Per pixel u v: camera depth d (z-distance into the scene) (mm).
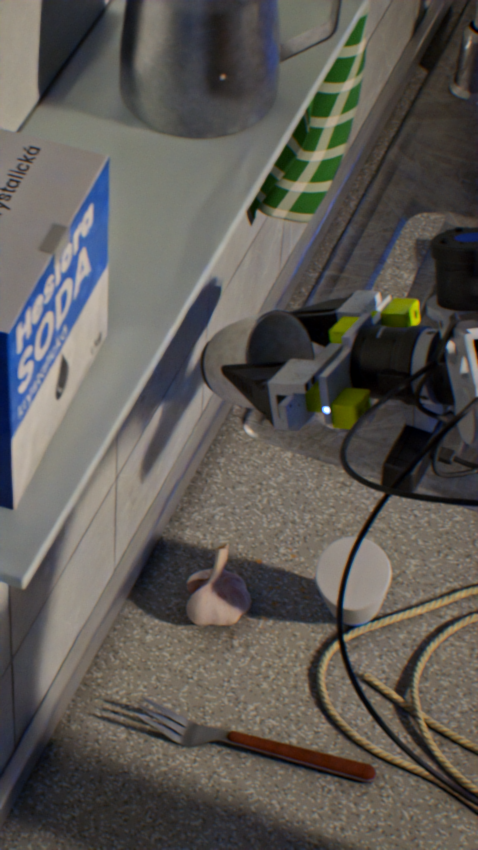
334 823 1729
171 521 1941
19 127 1311
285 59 1310
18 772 1734
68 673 1797
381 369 1663
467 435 1563
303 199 1781
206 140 1299
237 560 1909
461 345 1557
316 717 1797
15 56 1267
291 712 1801
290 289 2109
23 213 1069
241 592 1841
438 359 1599
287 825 1729
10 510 1111
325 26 1306
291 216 1796
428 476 1965
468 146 2265
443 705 1801
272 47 1279
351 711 1800
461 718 1792
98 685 1824
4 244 1054
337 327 1692
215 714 1801
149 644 1851
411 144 2269
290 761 1769
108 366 1176
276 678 1824
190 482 1971
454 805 1737
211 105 1279
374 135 2255
